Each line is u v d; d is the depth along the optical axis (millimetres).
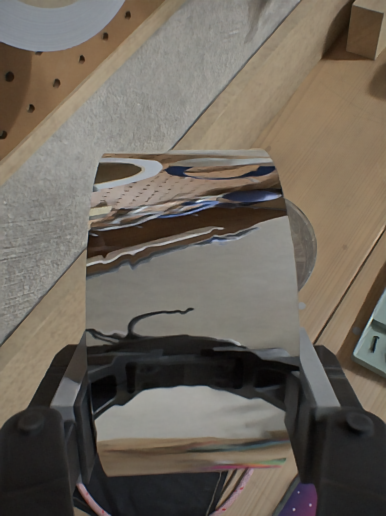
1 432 87
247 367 101
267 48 521
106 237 104
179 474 412
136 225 106
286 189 542
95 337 99
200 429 107
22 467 79
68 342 447
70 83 302
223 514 391
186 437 108
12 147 288
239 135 542
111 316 100
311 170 549
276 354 101
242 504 392
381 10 560
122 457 112
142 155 128
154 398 102
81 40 203
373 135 557
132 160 124
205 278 102
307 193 534
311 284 478
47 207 372
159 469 119
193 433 107
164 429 106
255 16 493
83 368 108
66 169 369
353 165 541
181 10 393
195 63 445
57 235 397
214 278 102
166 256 103
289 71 572
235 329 101
